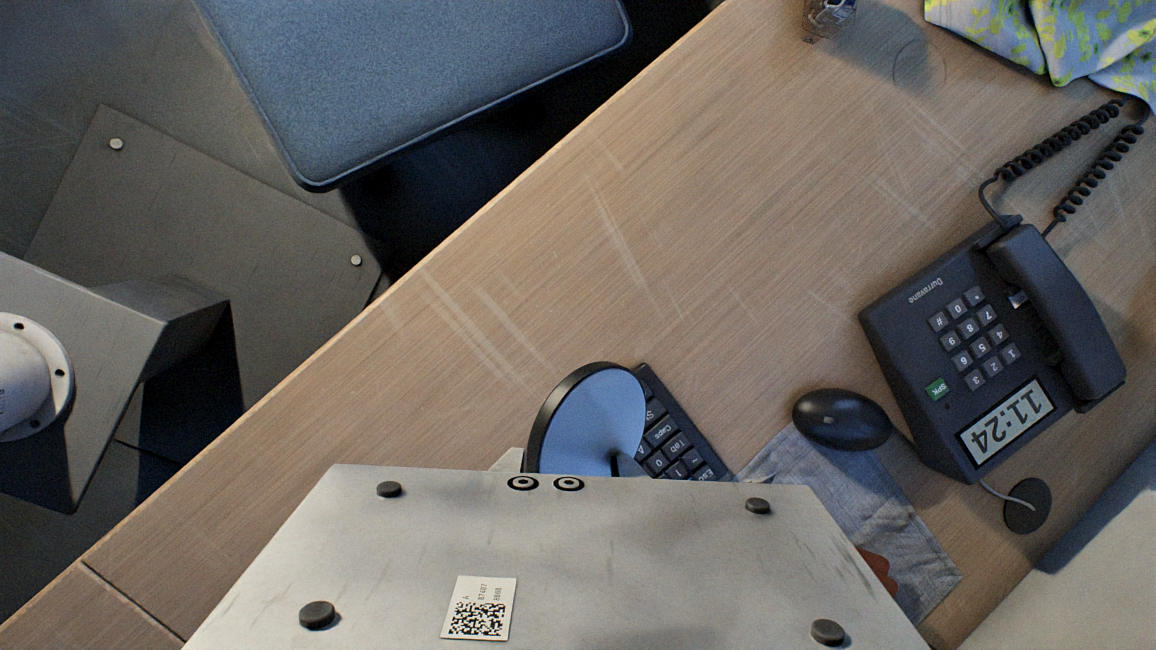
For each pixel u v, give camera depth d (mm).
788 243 643
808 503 176
